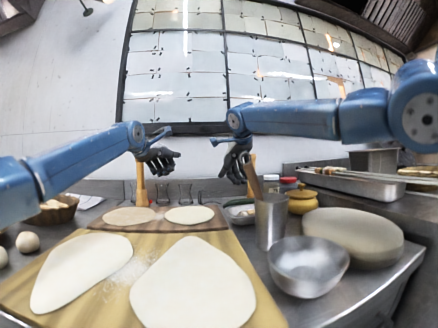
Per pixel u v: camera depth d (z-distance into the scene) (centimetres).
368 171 56.5
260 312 15.0
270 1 96.5
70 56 77.2
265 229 32.3
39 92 73.4
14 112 69.9
